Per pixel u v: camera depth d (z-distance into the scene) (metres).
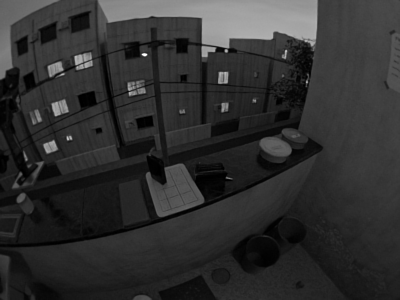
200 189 0.618
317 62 0.747
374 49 0.392
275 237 1.080
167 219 0.527
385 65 0.369
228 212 0.730
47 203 0.472
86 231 0.419
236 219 0.819
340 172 0.775
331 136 0.802
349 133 0.682
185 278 0.984
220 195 0.594
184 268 0.963
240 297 0.843
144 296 0.791
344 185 0.753
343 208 0.762
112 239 0.493
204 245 0.842
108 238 0.482
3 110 0.253
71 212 0.468
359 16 0.374
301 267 0.974
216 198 0.584
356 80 0.560
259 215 0.955
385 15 0.229
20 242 0.273
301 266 0.982
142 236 0.555
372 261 0.477
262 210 0.929
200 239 0.771
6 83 0.252
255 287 0.900
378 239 0.479
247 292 0.873
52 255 0.394
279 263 1.046
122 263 0.614
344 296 0.601
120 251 0.553
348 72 0.588
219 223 0.755
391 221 0.416
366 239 0.567
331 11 0.507
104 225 0.454
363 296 0.425
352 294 0.534
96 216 0.477
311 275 0.888
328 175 0.864
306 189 1.057
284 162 0.751
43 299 0.444
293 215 1.214
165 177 0.608
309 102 0.896
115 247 0.526
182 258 0.832
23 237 0.298
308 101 0.901
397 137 0.401
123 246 0.542
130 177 0.657
